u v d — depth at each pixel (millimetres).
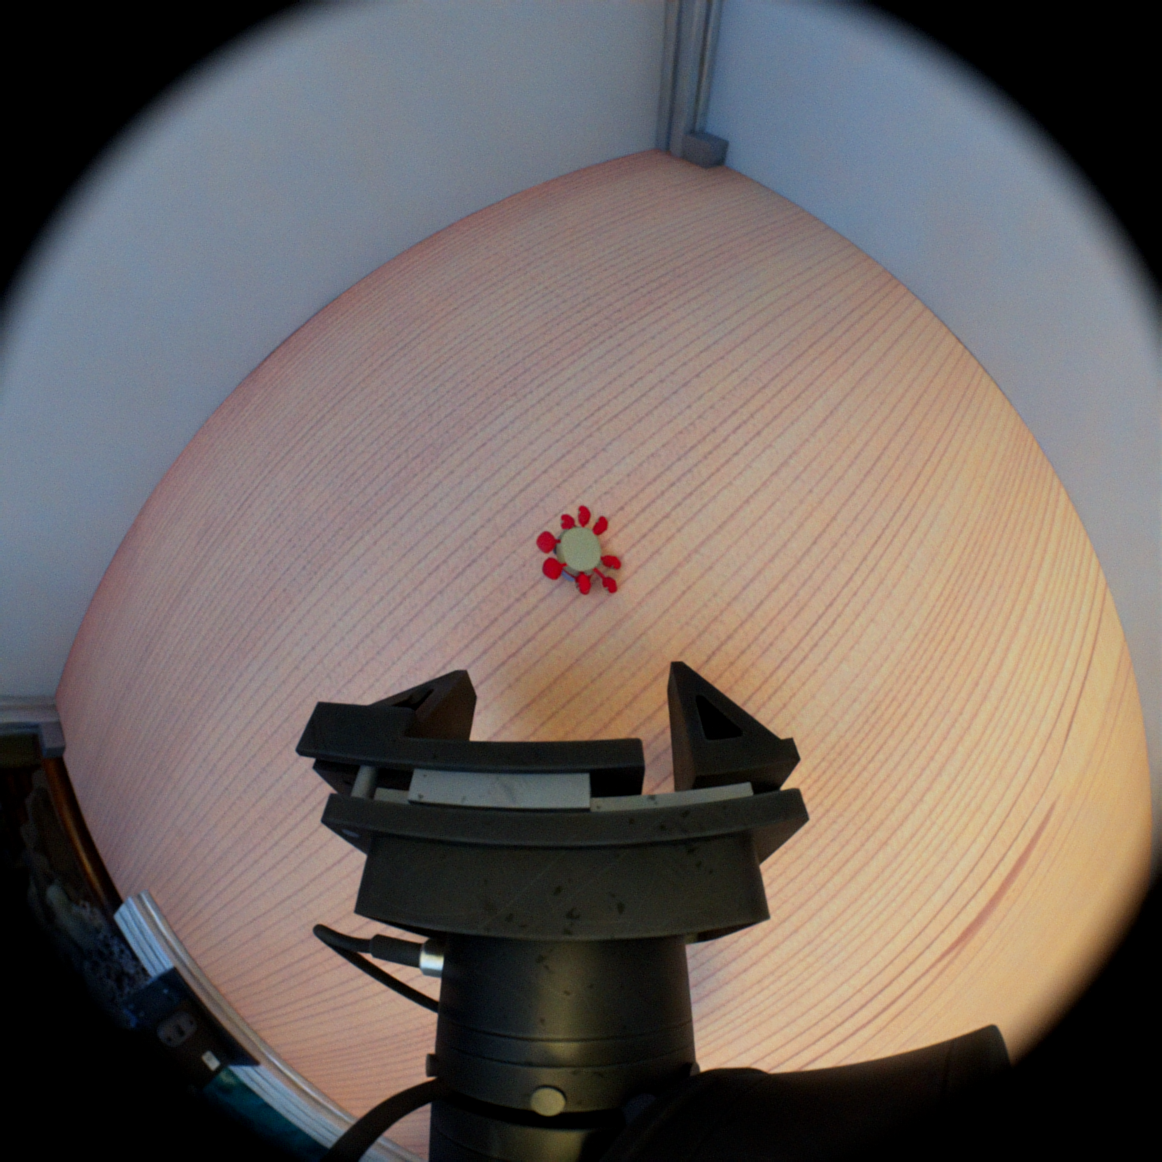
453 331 256
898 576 213
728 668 210
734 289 254
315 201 180
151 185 73
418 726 94
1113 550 178
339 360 259
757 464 229
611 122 248
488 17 98
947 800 185
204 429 260
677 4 108
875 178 187
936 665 202
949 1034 125
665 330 248
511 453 236
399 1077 155
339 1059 156
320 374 258
